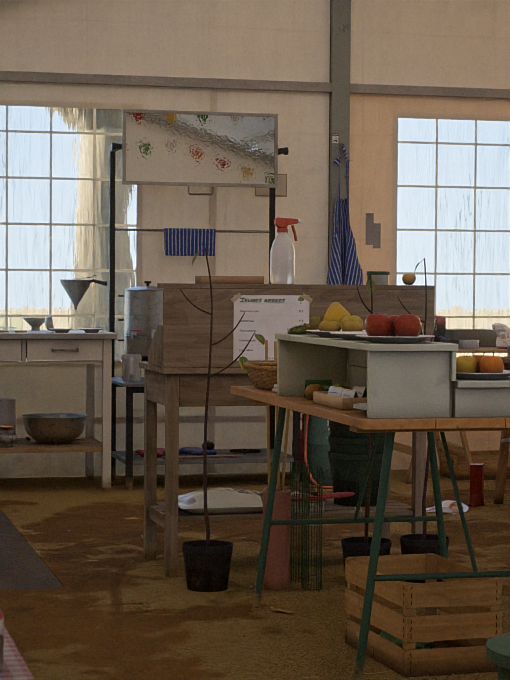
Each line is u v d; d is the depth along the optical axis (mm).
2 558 7101
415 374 4740
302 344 5636
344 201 10348
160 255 10199
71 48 10023
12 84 9948
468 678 4999
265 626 5734
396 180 10524
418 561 5540
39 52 9982
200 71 10213
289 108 10355
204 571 6351
